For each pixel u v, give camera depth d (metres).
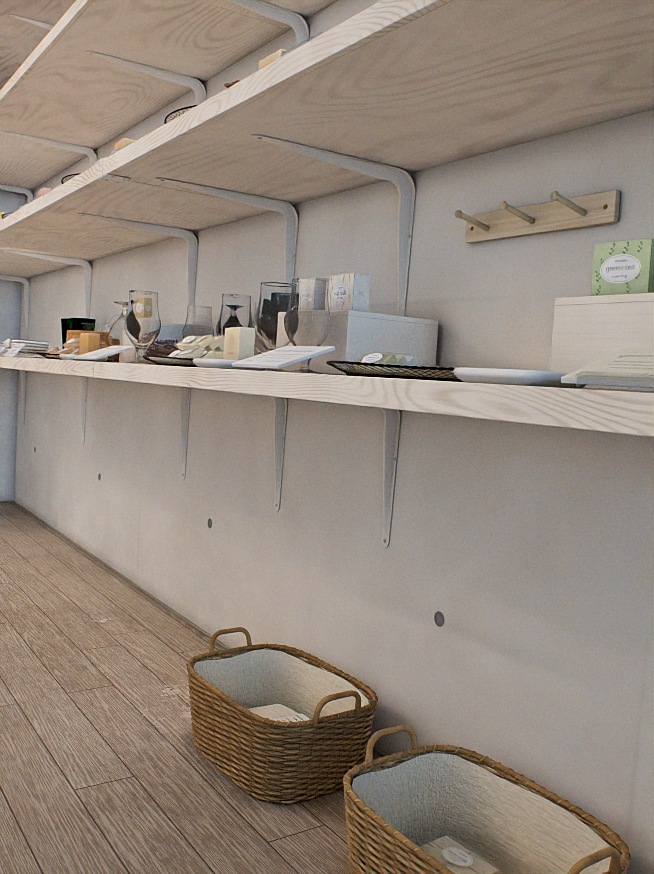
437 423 1.400
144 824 1.228
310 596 1.728
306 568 1.742
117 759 1.429
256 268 1.941
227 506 2.052
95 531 2.911
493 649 1.283
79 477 3.074
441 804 1.220
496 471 1.283
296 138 1.290
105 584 2.569
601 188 1.122
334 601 1.653
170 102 2.380
